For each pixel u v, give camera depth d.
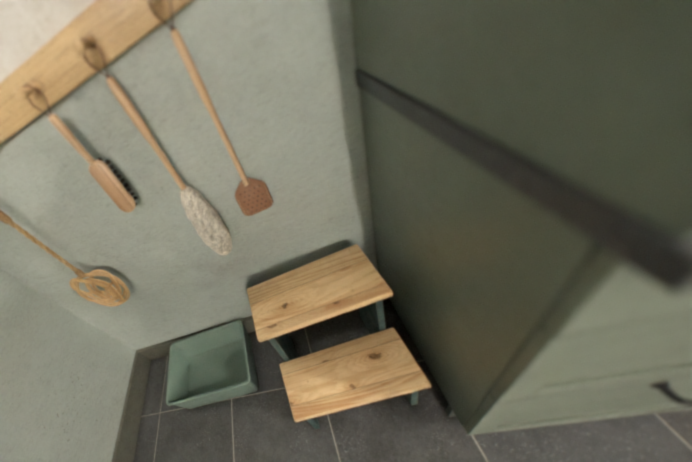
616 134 0.191
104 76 0.580
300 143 0.699
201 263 1.016
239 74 0.586
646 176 0.184
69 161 0.713
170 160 0.720
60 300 1.153
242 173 0.694
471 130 0.323
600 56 0.185
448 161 0.389
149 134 0.616
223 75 0.586
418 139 0.445
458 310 0.522
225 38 0.541
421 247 0.587
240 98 0.619
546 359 0.361
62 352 1.114
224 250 0.860
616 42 0.175
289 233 0.922
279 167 0.745
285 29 0.534
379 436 0.893
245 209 0.781
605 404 0.573
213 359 1.375
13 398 0.904
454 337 0.585
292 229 0.909
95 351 1.263
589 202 0.220
